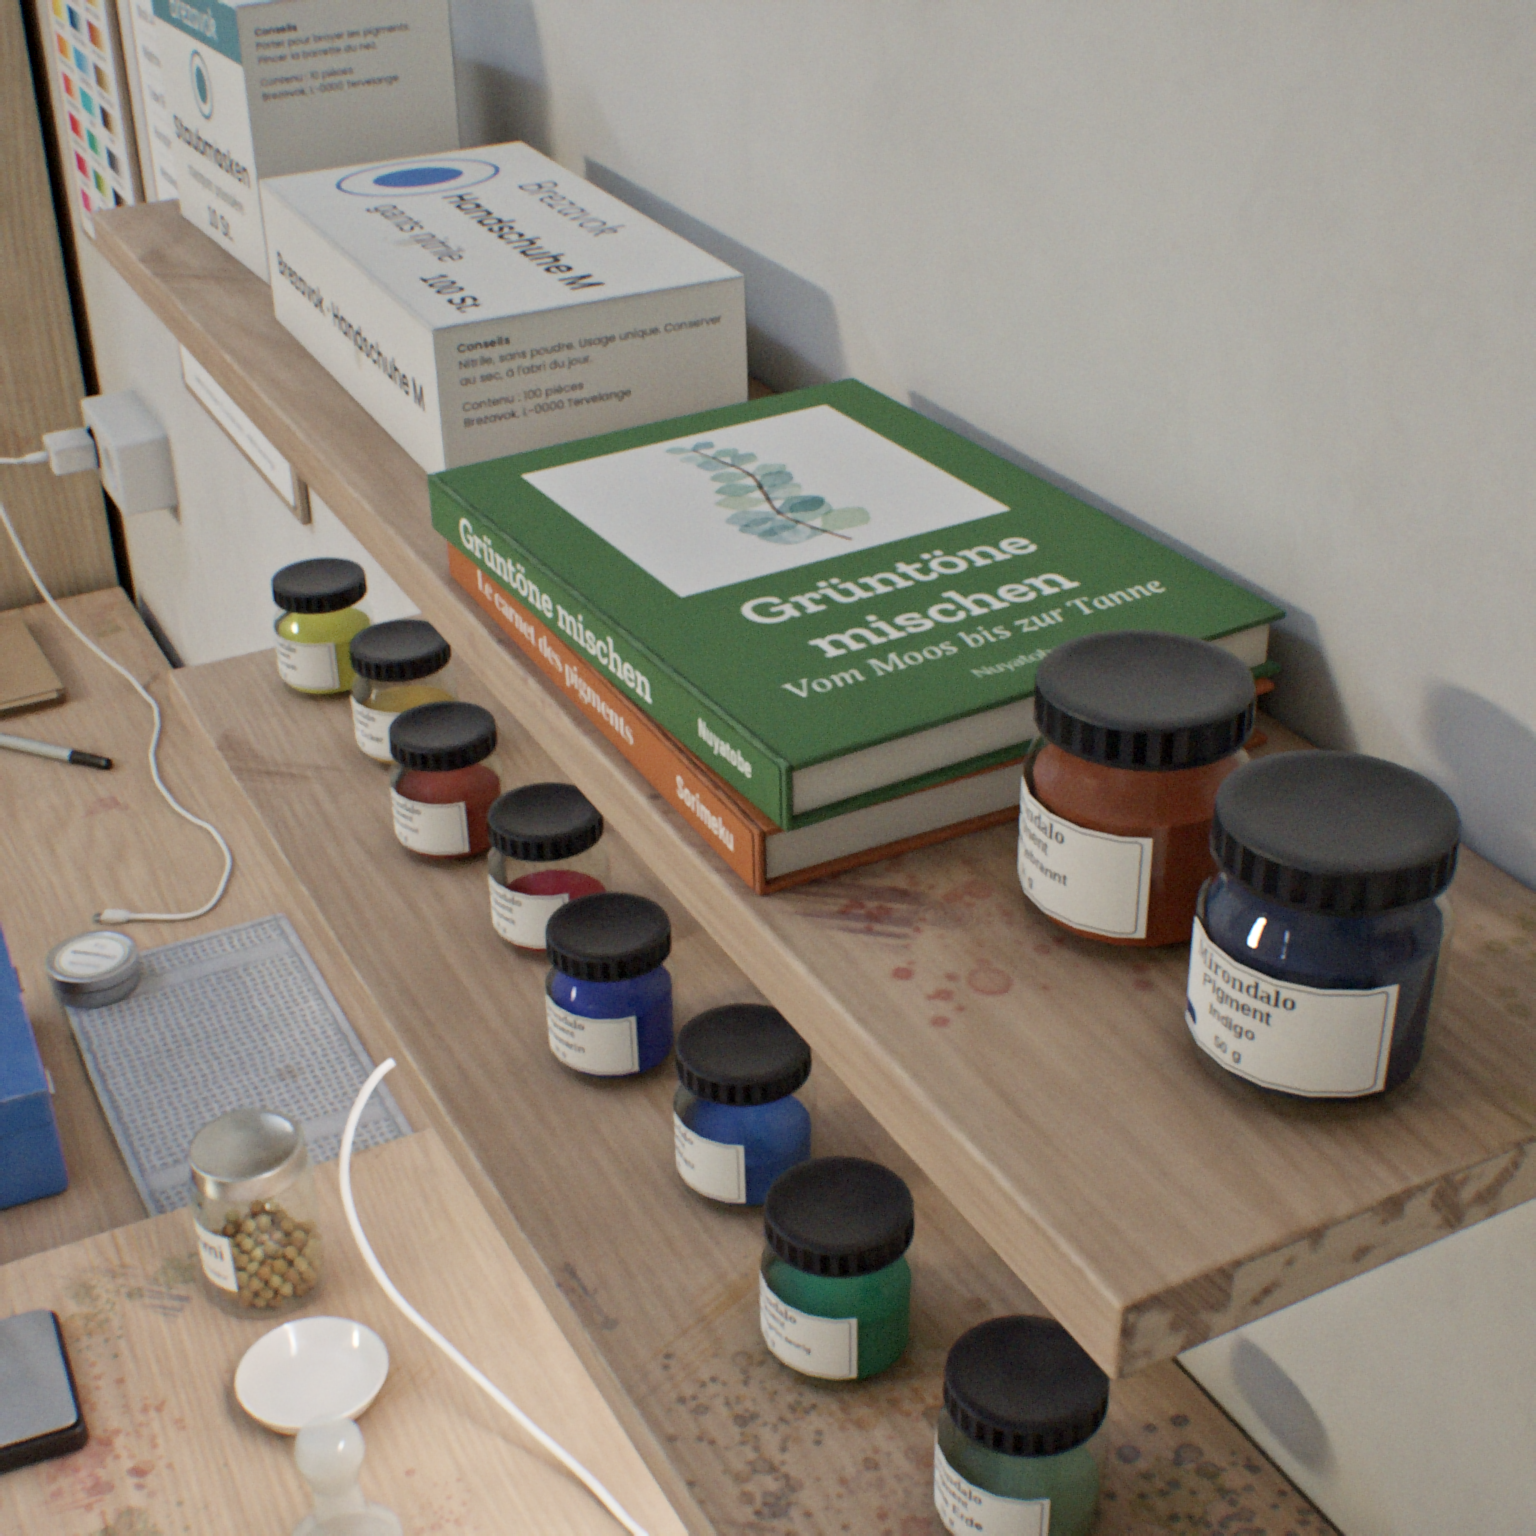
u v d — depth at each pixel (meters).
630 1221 0.802
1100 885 0.493
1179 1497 0.685
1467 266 0.498
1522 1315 0.571
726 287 0.758
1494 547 0.513
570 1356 1.254
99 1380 1.242
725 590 0.593
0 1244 1.400
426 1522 1.150
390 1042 0.912
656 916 0.865
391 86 0.938
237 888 1.759
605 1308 0.763
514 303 0.738
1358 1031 0.439
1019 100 0.641
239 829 1.838
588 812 0.935
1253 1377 0.699
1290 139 0.541
